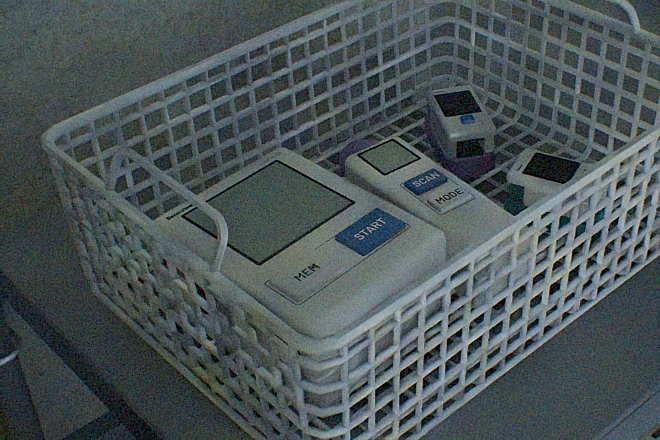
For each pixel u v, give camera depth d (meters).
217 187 0.617
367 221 0.582
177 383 0.584
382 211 0.588
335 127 0.750
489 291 0.525
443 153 0.718
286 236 0.578
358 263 0.558
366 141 0.695
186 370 0.586
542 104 0.801
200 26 0.772
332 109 0.737
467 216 0.623
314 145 0.740
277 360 0.480
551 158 0.670
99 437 0.893
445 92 0.739
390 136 0.756
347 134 0.777
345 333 0.452
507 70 0.843
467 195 0.634
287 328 0.456
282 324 0.458
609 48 0.866
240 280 0.552
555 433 0.547
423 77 0.839
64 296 0.644
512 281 0.536
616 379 0.576
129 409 0.578
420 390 0.523
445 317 0.506
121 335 0.616
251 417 0.539
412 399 0.524
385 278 0.551
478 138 0.706
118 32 0.727
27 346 0.796
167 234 0.511
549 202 0.523
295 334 0.453
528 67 0.846
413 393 0.567
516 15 0.917
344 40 0.718
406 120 0.789
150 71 0.760
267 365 0.570
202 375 0.564
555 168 0.661
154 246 0.526
